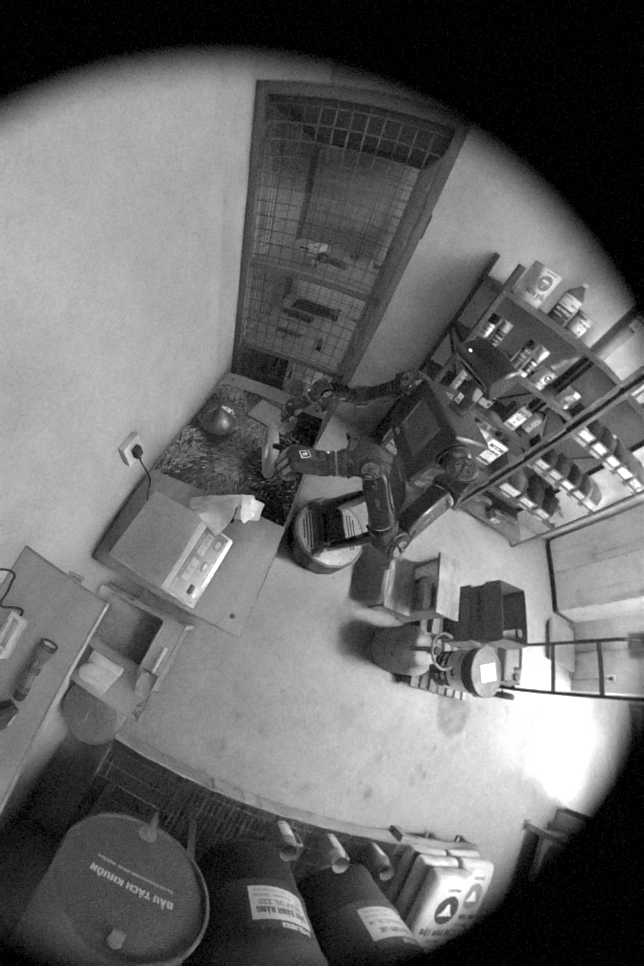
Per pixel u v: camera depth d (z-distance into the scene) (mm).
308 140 619
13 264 240
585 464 1148
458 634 1270
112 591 986
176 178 354
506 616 1137
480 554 1812
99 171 236
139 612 1011
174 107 221
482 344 435
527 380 919
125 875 455
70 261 313
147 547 764
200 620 1567
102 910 318
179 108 228
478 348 440
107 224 319
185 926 343
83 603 495
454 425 565
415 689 1375
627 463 759
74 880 371
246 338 1139
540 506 1463
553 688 846
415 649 1079
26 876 604
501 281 805
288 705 1362
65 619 478
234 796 1025
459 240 779
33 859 710
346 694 1384
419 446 701
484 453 1457
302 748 1248
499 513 1769
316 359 1122
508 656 1143
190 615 1578
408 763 1163
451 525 1923
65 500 626
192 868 570
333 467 507
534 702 1233
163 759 1136
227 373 1284
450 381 1343
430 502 583
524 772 998
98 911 312
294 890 602
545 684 1284
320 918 534
